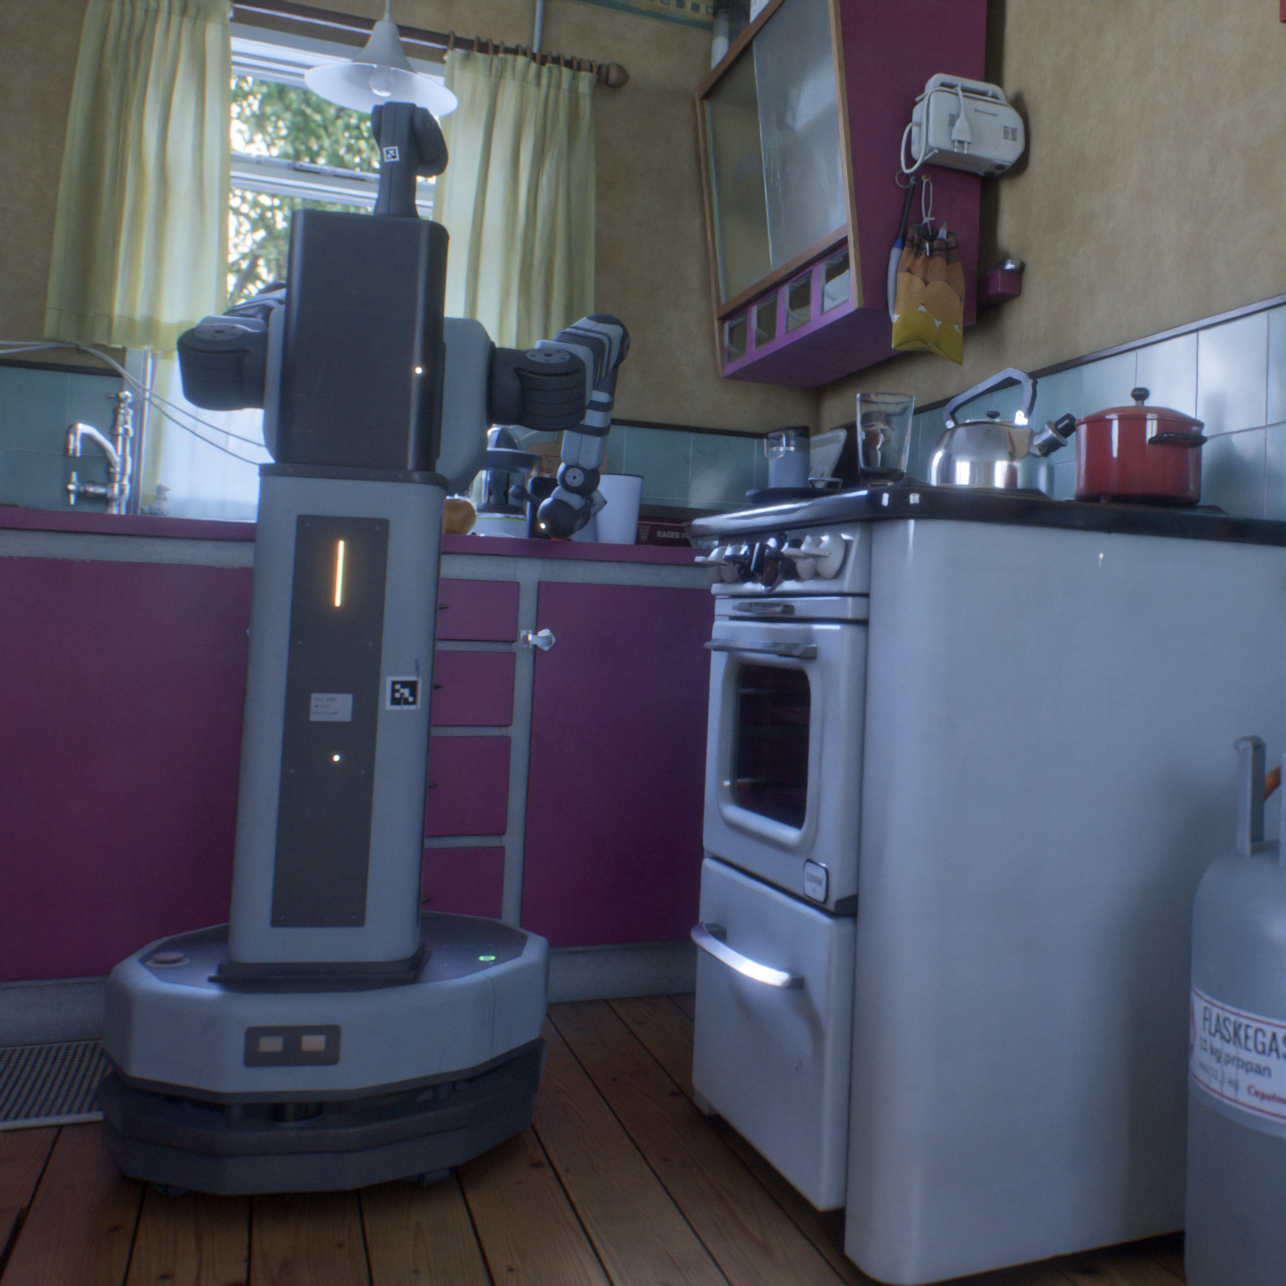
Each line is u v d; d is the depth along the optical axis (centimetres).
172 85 265.4
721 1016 176.6
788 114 263.9
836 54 239.3
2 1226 151.5
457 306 291.4
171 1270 142.8
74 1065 203.2
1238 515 183.5
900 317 235.0
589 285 300.5
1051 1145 148.4
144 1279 140.7
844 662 150.7
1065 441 198.6
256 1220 155.2
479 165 289.4
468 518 242.9
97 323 259.7
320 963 164.4
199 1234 151.2
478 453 186.5
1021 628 149.2
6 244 262.0
